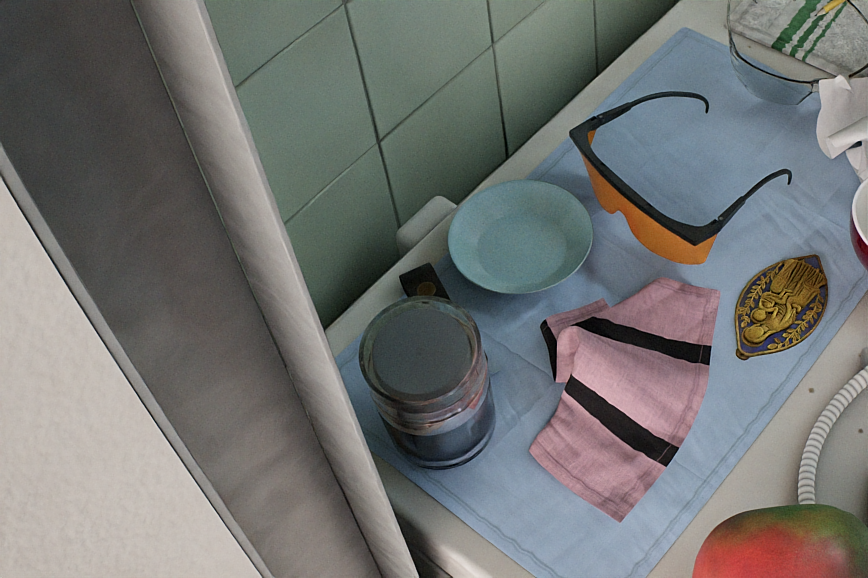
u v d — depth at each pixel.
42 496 0.406
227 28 0.732
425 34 0.902
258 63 0.773
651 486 0.763
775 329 0.821
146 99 0.417
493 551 0.751
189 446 0.550
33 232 0.342
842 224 0.877
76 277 0.368
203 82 0.390
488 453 0.796
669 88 0.994
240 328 0.535
